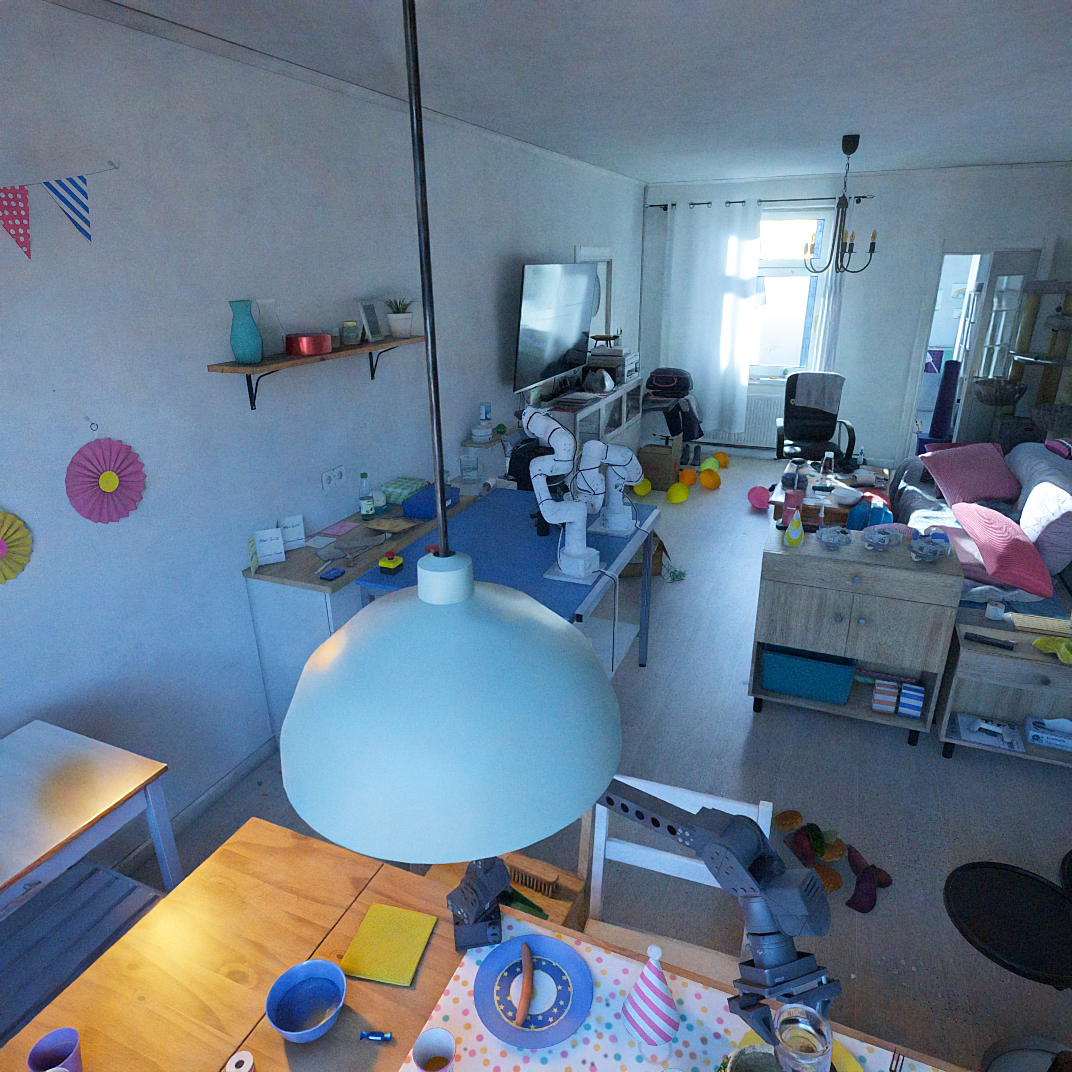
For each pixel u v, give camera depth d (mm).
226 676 2920
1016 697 3120
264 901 1581
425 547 3054
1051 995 2133
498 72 2951
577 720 701
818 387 6413
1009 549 3618
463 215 4156
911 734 3209
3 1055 1280
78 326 2174
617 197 6641
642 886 2521
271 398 2948
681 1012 1336
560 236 5520
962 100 3608
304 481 3199
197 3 2126
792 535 3186
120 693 2475
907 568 2950
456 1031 1308
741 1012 913
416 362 3905
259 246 2784
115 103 2188
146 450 2444
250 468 2892
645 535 3276
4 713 2122
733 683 3716
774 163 5944
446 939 1487
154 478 2487
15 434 2047
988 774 3042
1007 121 4197
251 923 1529
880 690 3232
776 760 3143
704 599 4633
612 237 6659
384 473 3763
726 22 2362
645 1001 1279
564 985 1387
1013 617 3180
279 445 3025
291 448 3095
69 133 2076
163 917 1546
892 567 2963
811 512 5036
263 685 3127
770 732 3329
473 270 4348
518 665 694
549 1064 1253
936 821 2793
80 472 2217
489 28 2390
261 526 2991
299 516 3101
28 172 1989
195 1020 1334
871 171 6570
